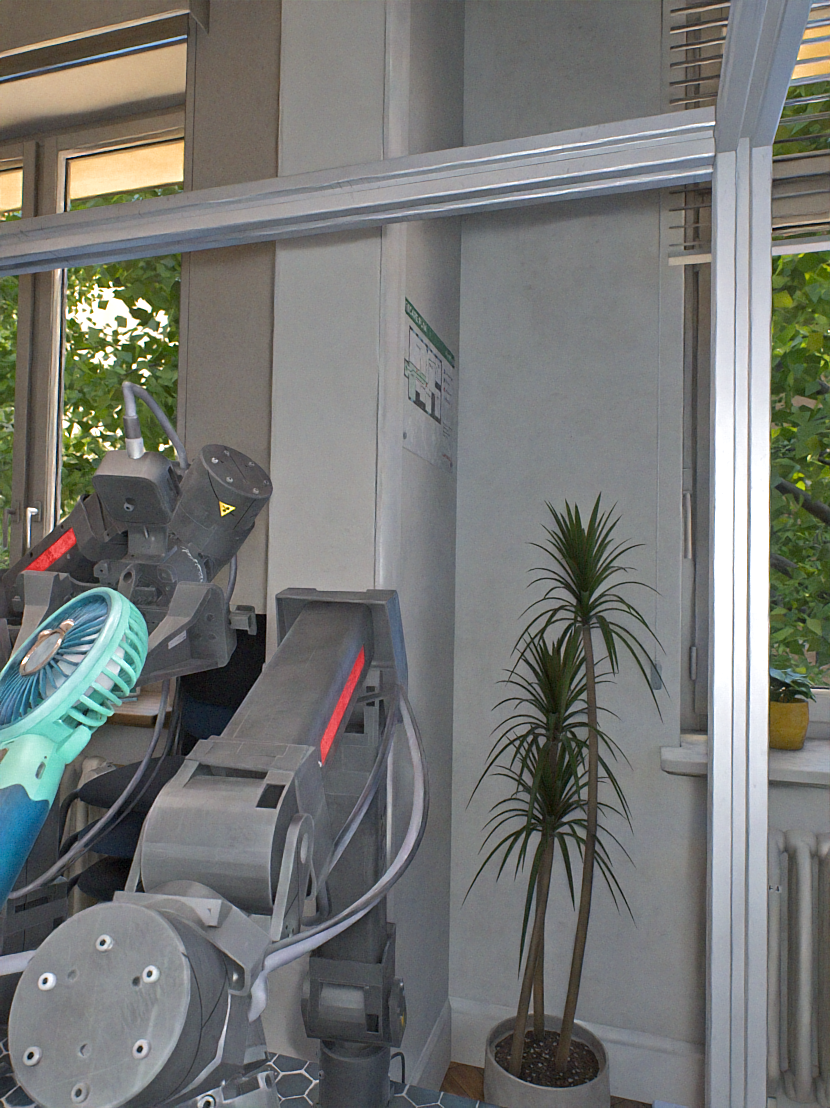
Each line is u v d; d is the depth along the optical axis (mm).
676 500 1775
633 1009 1766
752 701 558
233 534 572
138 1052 236
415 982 1614
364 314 1355
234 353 2142
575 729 1827
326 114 1391
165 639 461
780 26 446
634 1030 1764
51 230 781
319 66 1398
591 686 1521
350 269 1366
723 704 564
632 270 1822
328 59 1393
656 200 1811
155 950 254
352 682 497
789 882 1638
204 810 338
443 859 1837
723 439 570
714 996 559
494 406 1912
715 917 561
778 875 1556
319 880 370
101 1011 246
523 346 1895
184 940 259
